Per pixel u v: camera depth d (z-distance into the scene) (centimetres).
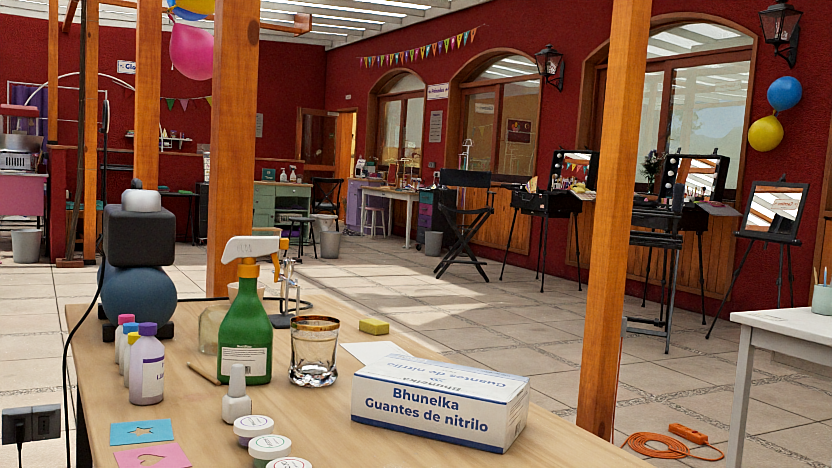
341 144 1321.1
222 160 184.3
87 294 522.6
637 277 658.8
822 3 508.3
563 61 754.8
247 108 185.8
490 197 872.2
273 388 103.0
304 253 824.6
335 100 1321.8
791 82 507.2
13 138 687.4
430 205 891.2
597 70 729.1
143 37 321.2
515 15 830.9
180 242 852.6
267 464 71.5
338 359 120.1
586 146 677.3
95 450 78.6
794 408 356.5
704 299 596.3
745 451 294.4
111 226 117.1
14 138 687.8
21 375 332.7
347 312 158.0
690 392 373.1
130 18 1084.6
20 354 365.4
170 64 1223.4
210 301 160.5
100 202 790.5
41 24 1120.9
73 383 326.4
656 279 640.4
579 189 632.8
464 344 444.3
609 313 261.1
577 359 425.1
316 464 78.2
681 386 382.7
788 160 530.6
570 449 87.1
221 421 89.1
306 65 1343.8
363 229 1043.5
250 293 103.0
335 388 104.8
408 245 931.9
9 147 689.0
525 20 814.0
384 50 1139.1
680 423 323.7
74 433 269.8
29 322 431.1
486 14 883.9
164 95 1224.7
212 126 189.4
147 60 323.2
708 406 351.2
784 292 533.0
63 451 253.4
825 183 503.7
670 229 531.5
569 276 745.8
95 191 646.2
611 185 256.6
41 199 662.3
